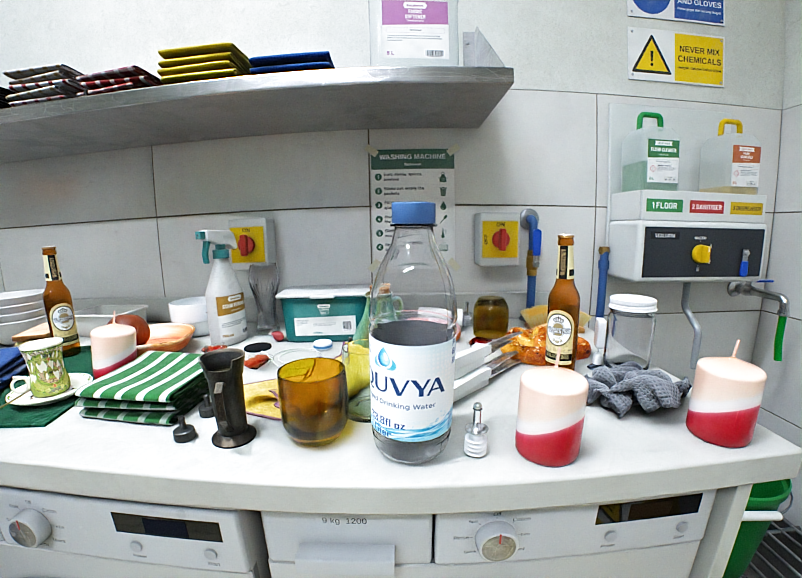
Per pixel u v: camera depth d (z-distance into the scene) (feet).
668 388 1.267
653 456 1.119
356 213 3.001
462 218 2.998
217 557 1.301
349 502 1.082
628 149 2.829
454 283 3.097
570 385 1.088
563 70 2.760
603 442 1.230
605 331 1.839
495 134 2.870
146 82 2.175
